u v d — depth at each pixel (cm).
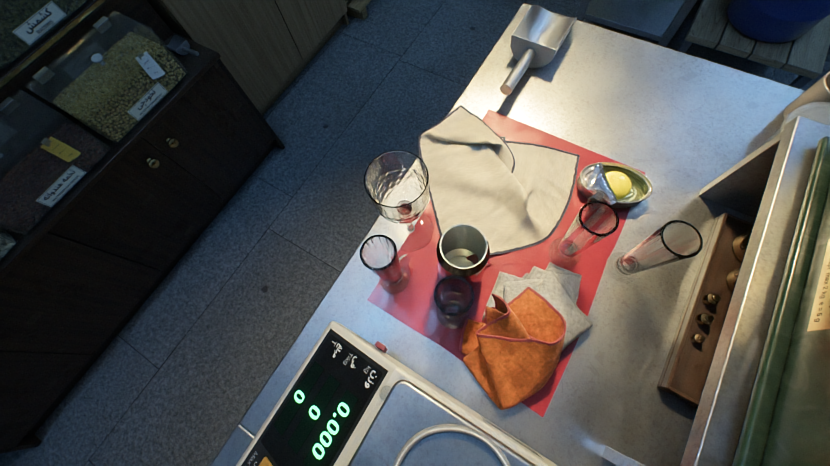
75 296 117.8
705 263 48.9
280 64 170.0
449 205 56.9
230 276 150.1
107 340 141.9
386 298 52.3
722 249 50.0
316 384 43.0
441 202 57.2
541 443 44.1
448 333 49.7
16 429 121.2
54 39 100.4
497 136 60.6
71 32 102.9
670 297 49.2
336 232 153.5
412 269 53.5
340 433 38.3
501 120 62.2
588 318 47.1
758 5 131.8
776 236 34.4
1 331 103.9
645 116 60.3
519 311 46.4
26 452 131.0
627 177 54.0
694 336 45.4
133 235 125.7
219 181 147.7
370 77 184.7
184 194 136.0
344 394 40.5
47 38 99.6
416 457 33.6
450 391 47.1
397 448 34.0
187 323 144.0
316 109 179.8
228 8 136.2
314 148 170.9
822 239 31.5
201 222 149.3
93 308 125.3
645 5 158.0
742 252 48.2
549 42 67.7
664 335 47.5
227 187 152.9
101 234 115.9
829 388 24.6
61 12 99.6
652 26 153.2
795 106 56.0
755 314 32.0
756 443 27.3
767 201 36.4
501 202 55.9
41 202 98.4
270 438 41.8
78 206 106.3
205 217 150.0
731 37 142.5
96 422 132.8
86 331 127.0
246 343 139.1
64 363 125.3
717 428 29.0
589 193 53.9
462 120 62.9
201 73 118.9
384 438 34.4
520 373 43.8
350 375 41.5
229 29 140.4
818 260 30.8
